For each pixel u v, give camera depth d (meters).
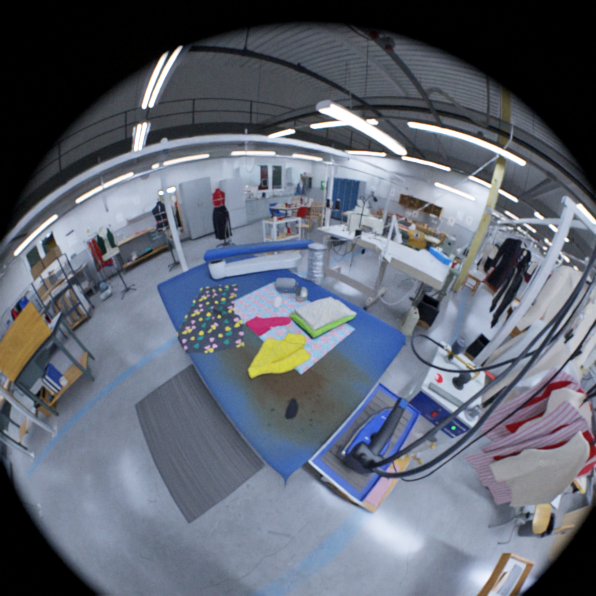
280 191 5.940
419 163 3.400
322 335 0.762
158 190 2.980
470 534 0.625
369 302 2.229
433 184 3.610
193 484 0.970
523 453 0.346
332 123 1.935
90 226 1.980
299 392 0.593
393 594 0.417
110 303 2.457
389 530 0.822
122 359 1.628
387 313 2.369
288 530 0.848
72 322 1.811
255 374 0.605
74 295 1.686
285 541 0.790
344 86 2.287
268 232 4.729
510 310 1.463
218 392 0.563
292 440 0.485
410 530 0.796
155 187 2.860
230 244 4.048
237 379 0.609
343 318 0.804
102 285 2.374
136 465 0.943
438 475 1.062
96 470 0.748
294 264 1.122
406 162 3.646
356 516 0.919
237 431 1.296
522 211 5.015
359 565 0.653
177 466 1.033
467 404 0.179
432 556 0.594
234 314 0.808
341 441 0.489
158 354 1.730
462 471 1.044
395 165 3.957
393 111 3.541
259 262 1.052
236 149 3.622
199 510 0.848
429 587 0.378
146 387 1.446
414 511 0.896
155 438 1.138
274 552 0.725
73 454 0.707
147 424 1.201
